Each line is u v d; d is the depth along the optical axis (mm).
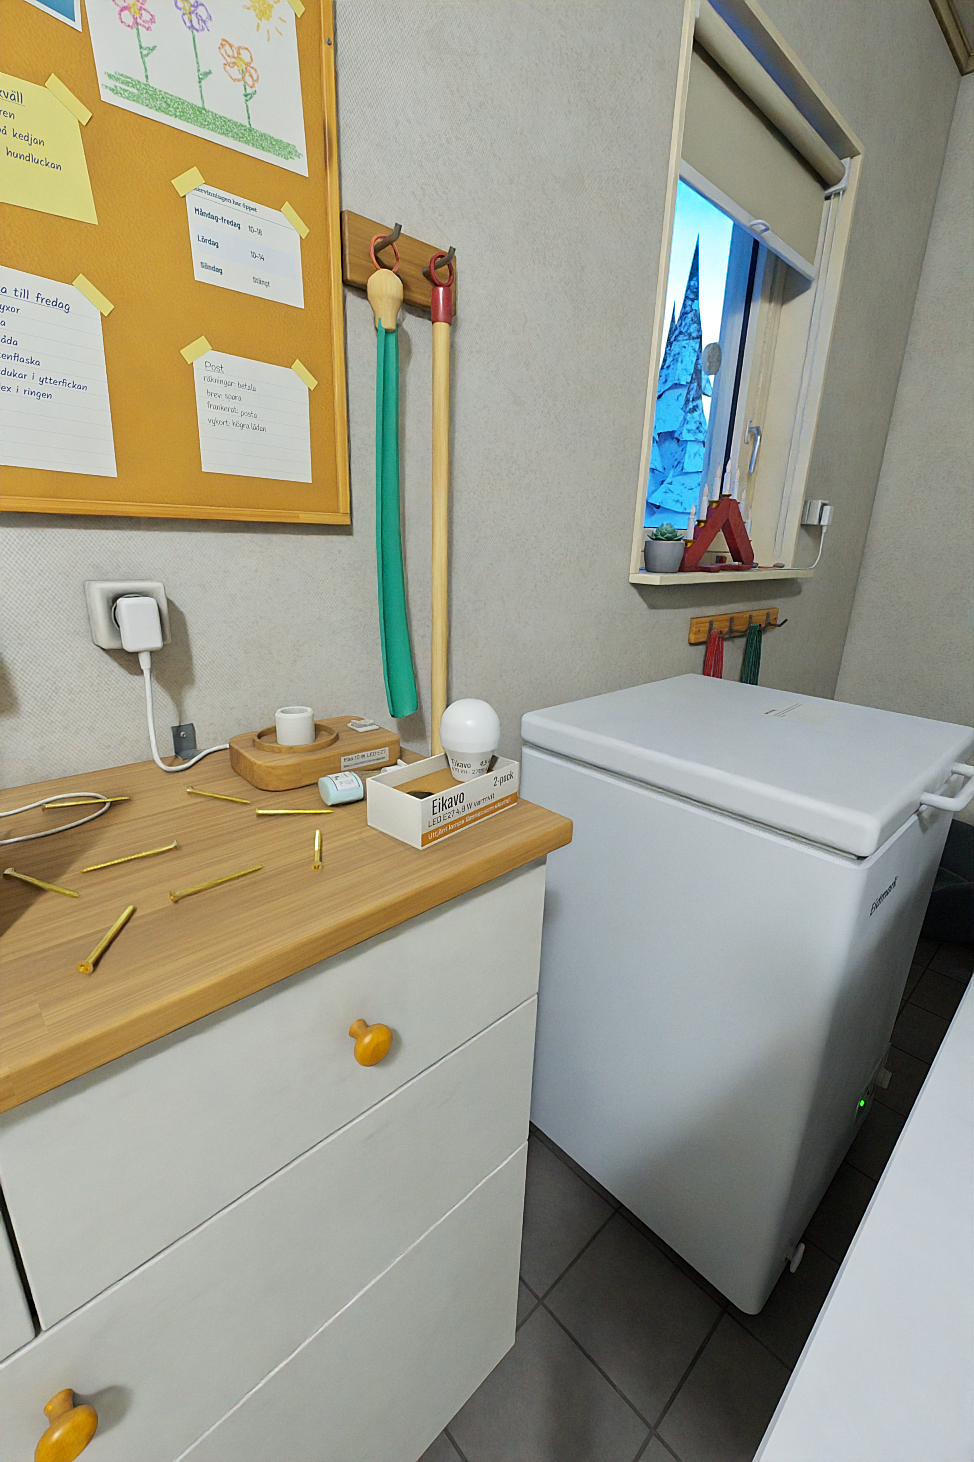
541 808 631
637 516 1253
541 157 899
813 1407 187
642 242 1084
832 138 1461
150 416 636
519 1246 792
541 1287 982
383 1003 514
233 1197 455
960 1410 188
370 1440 661
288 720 681
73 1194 371
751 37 1177
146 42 564
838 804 704
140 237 596
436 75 766
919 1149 269
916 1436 182
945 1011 1598
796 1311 962
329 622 845
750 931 798
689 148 1173
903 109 1635
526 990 659
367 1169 551
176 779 671
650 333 1156
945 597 2100
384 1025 487
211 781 669
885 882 788
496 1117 679
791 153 1414
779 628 1891
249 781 664
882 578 2221
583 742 938
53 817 576
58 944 404
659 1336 926
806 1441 180
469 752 588
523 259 921
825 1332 205
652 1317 949
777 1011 792
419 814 531
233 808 607
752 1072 835
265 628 785
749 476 1803
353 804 625
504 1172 720
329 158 688
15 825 559
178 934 418
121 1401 430
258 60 626
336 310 733
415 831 539
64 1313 385
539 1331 927
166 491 662
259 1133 457
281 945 411
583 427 1094
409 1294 645
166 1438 466
